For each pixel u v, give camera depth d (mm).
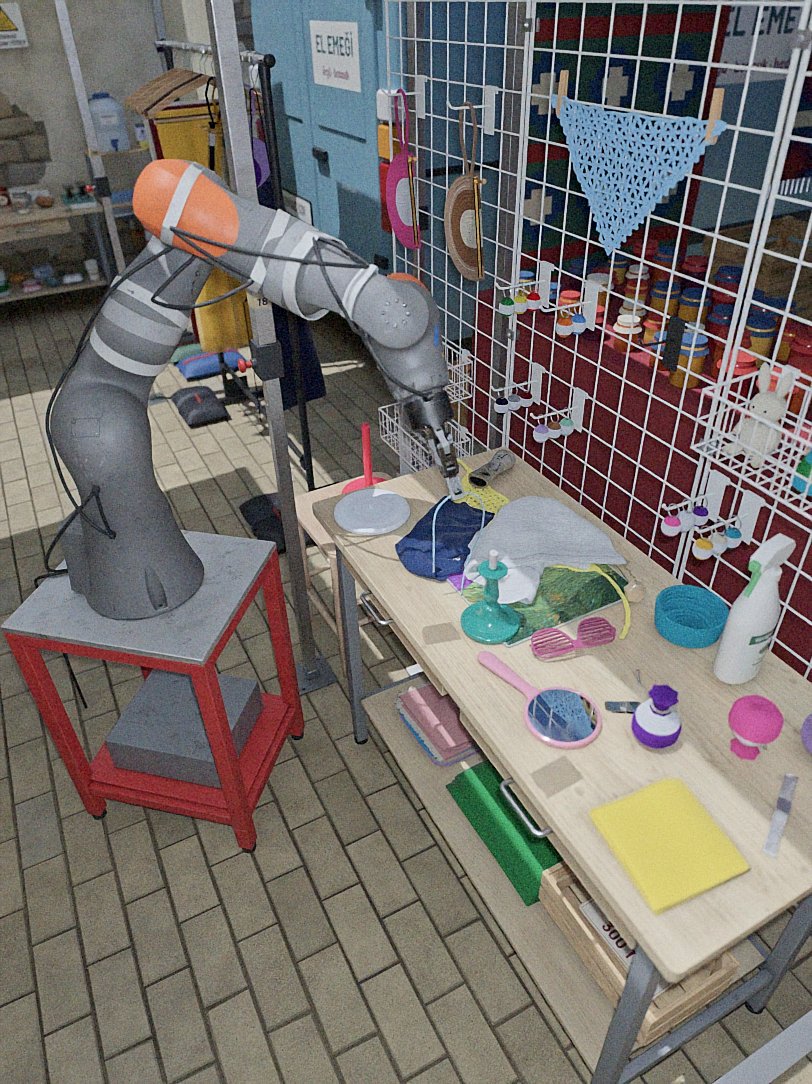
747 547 1899
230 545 1684
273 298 1221
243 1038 1471
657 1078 1399
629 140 1243
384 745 2037
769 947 1588
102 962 1593
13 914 1681
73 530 1491
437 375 1202
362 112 3103
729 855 947
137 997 1536
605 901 1007
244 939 1632
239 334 3192
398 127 1810
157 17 3768
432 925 1643
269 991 1541
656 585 1385
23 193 4381
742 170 3888
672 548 2153
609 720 1138
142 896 1715
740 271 2422
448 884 1717
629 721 1135
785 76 3699
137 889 1724
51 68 4539
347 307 1149
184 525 2894
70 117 4711
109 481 1315
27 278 4886
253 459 3278
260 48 3882
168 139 2693
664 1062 1419
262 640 2373
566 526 1491
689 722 1130
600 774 1061
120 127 4613
